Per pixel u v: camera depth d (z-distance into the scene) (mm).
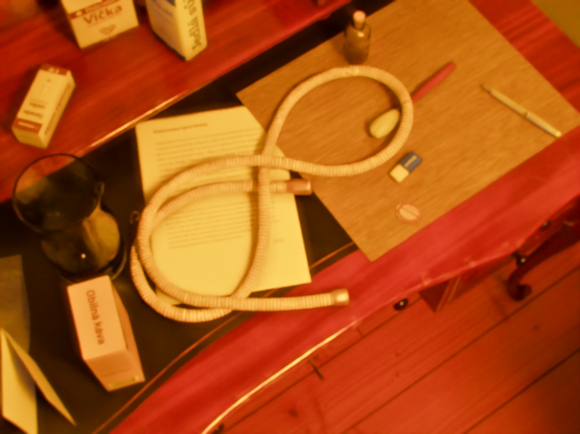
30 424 1146
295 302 1224
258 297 1250
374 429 1928
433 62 1403
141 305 1248
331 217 1298
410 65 1402
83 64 1328
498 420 1932
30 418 1151
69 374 1209
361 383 1969
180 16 1231
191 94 1388
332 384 1970
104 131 1279
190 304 1247
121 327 1080
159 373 1207
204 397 1194
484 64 1400
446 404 1948
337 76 1380
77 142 1274
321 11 1361
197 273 1265
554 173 1322
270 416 1943
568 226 1633
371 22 1436
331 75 1378
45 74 1274
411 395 1957
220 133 1358
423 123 1358
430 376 1973
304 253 1275
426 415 1938
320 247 1279
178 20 1237
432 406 1946
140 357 1216
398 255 1273
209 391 1197
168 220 1300
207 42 1341
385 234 1284
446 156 1335
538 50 1412
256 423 1937
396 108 1347
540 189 1312
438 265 1266
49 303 1251
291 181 1296
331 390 1964
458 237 1283
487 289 2054
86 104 1300
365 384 1968
